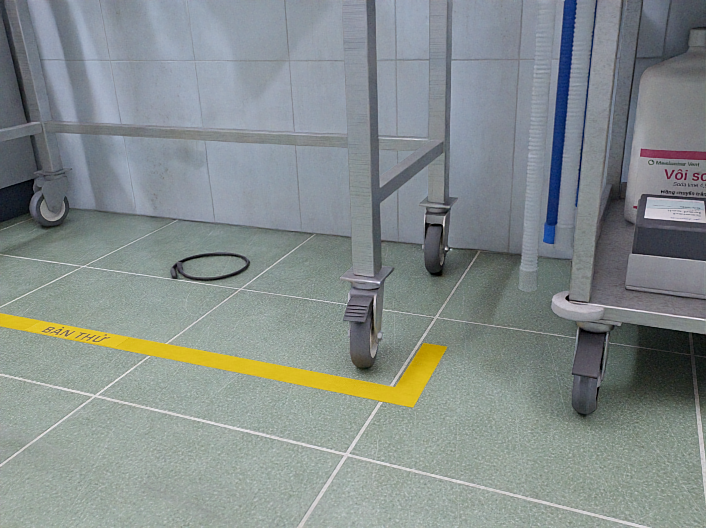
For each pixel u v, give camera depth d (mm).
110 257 1512
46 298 1313
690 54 1024
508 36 1281
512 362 1017
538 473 784
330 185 1547
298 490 772
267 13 1456
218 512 745
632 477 773
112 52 1651
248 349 1088
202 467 818
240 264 1441
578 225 814
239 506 752
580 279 837
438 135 1272
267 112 1543
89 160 1807
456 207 1446
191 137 1502
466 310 1189
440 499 750
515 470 790
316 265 1418
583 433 850
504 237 1428
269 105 1534
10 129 1578
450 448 832
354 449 837
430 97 1252
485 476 782
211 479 797
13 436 895
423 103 1392
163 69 1611
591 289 852
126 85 1670
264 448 847
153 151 1712
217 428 890
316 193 1569
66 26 1677
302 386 978
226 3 1485
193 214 1735
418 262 1410
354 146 922
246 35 1494
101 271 1435
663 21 1175
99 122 1746
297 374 1008
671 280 850
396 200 1495
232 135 1458
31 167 1845
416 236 1508
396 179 1045
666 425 860
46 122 1654
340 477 790
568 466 793
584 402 845
